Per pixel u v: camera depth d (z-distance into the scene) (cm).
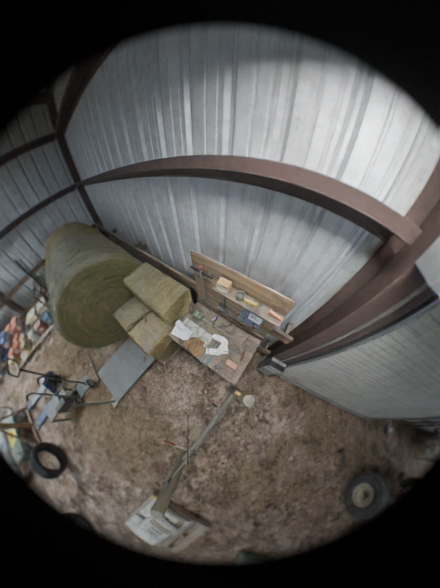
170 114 48.9
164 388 186.3
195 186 91.3
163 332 161.3
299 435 141.3
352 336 62.1
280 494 81.4
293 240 78.6
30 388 120.0
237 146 53.8
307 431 143.5
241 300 107.1
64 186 176.3
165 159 61.8
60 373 163.8
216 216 100.1
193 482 99.0
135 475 92.3
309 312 110.9
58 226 214.1
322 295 91.5
